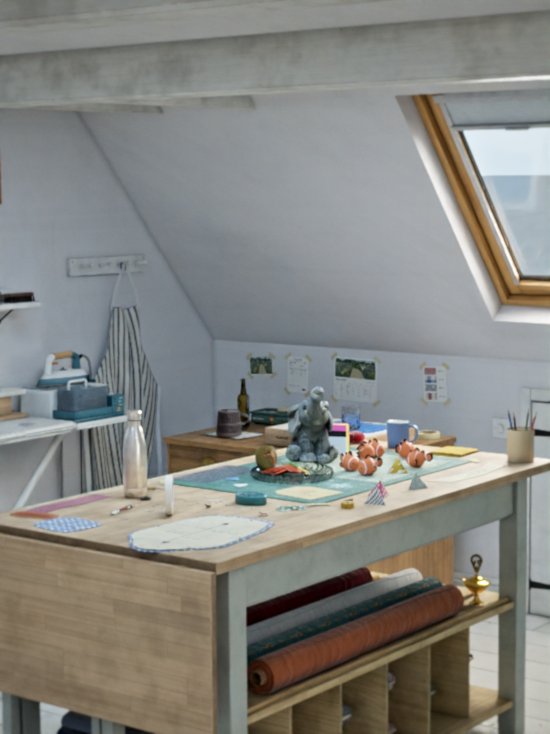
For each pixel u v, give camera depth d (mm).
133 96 4487
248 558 4022
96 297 7104
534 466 5226
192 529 4282
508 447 5315
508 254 6503
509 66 3750
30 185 6740
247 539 4176
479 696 5332
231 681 4047
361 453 5300
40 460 6581
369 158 6259
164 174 6975
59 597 4243
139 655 4082
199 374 7711
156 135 6797
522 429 5359
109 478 7185
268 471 4995
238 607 4051
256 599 4134
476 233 6423
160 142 6820
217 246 7184
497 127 5956
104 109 6378
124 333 7164
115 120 6856
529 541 6793
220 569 3934
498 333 6683
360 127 6152
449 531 4899
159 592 4018
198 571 3933
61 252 6912
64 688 4265
